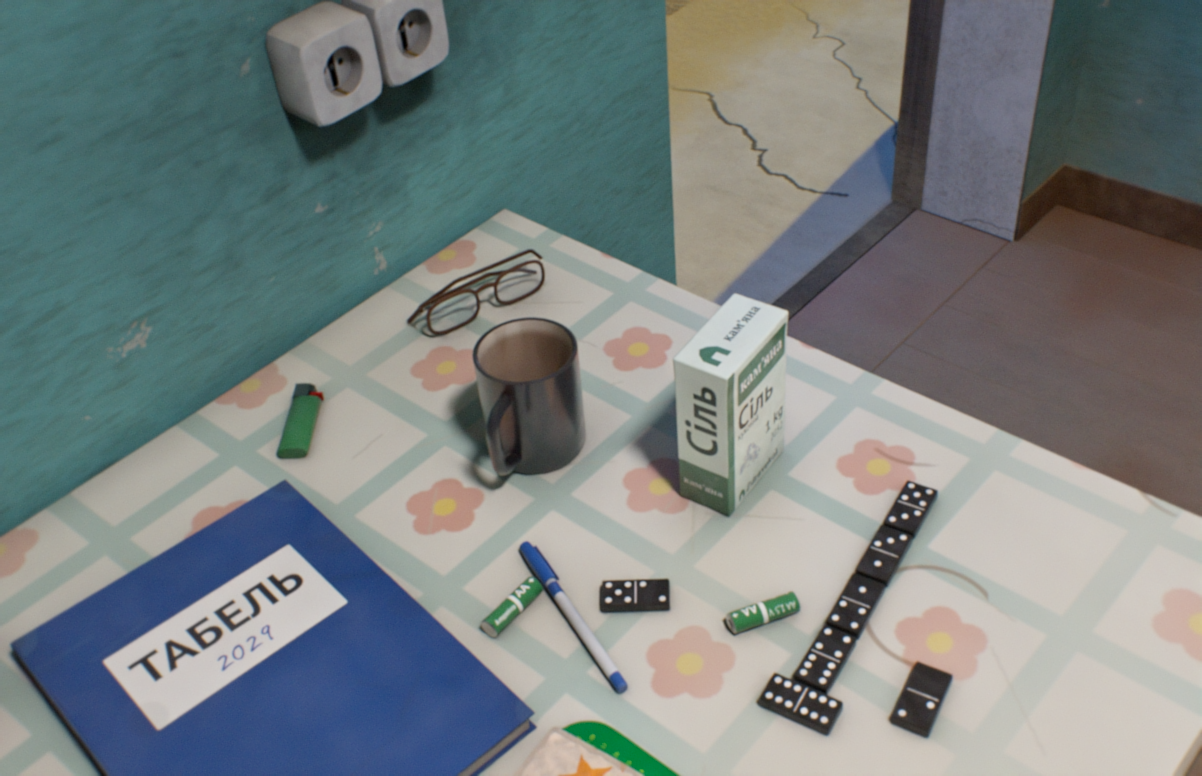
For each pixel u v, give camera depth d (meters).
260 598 0.954
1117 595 0.925
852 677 0.888
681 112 2.937
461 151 1.277
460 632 0.938
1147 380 2.192
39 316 1.007
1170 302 2.333
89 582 1.001
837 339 2.324
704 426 0.955
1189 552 0.950
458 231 1.317
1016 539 0.968
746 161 2.771
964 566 0.952
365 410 1.121
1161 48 2.294
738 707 0.876
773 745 0.854
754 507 1.007
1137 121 2.387
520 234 1.300
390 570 0.986
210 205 1.082
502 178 1.337
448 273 1.259
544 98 1.339
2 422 1.019
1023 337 2.292
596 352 1.157
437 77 1.217
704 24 3.231
